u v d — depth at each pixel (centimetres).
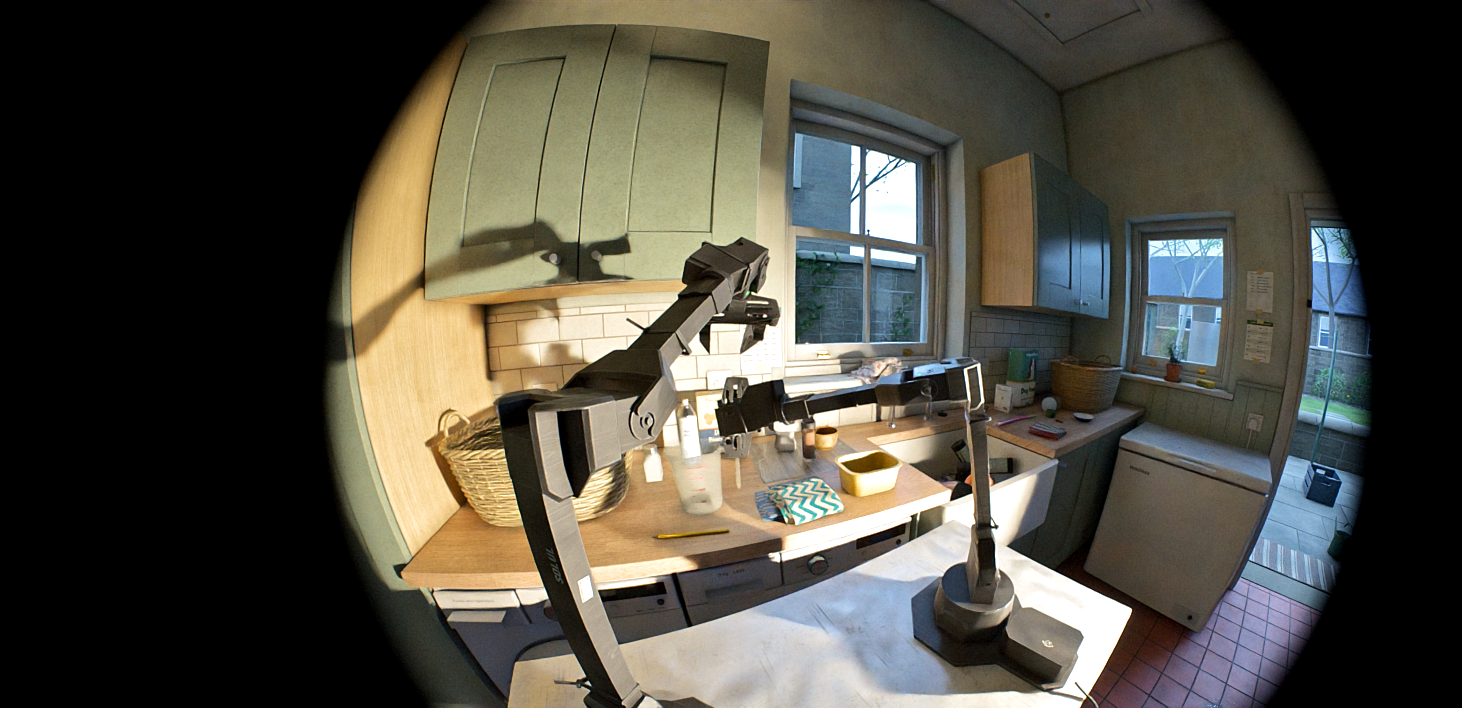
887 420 143.5
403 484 32.5
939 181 152.1
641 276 66.3
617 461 17.3
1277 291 84.4
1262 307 93.2
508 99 40.0
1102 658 34.6
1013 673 36.1
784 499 72.6
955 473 144.1
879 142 141.4
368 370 25.5
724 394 59.7
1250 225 90.5
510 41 33.8
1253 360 100.8
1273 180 71.8
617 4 61.0
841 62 104.5
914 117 124.9
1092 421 138.5
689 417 89.6
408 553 29.4
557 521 14.8
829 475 91.1
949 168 149.8
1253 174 80.6
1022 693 32.6
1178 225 135.0
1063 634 36.8
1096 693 80.0
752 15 84.1
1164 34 81.5
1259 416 97.7
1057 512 127.8
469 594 36.5
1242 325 104.7
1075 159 177.5
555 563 14.8
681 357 102.7
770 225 108.3
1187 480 102.0
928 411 143.8
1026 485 96.5
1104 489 156.4
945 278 163.0
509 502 48.4
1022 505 98.0
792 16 90.5
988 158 147.6
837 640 45.2
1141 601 114.2
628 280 66.0
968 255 150.9
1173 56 91.8
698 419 99.1
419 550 32.7
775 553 69.3
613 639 17.5
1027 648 36.0
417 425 39.2
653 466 80.3
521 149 45.9
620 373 21.8
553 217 53.7
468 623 33.7
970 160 142.4
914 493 81.2
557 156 50.5
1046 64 144.7
